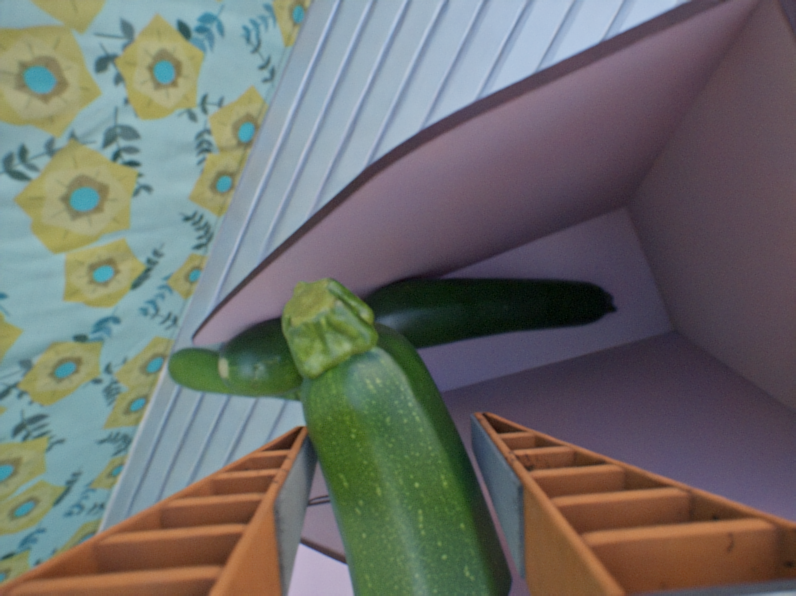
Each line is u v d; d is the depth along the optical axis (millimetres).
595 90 93
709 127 121
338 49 454
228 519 79
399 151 93
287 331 99
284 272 165
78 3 307
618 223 337
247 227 522
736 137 108
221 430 545
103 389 515
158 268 487
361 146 448
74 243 395
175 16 363
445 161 105
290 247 134
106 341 482
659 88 105
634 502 71
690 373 213
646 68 90
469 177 124
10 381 414
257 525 69
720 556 61
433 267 308
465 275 387
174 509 78
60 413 482
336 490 98
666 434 155
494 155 113
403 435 95
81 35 318
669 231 219
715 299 182
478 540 97
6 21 282
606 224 340
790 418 137
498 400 293
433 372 404
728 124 109
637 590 61
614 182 213
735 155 112
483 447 107
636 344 321
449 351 397
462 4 400
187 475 574
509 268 372
